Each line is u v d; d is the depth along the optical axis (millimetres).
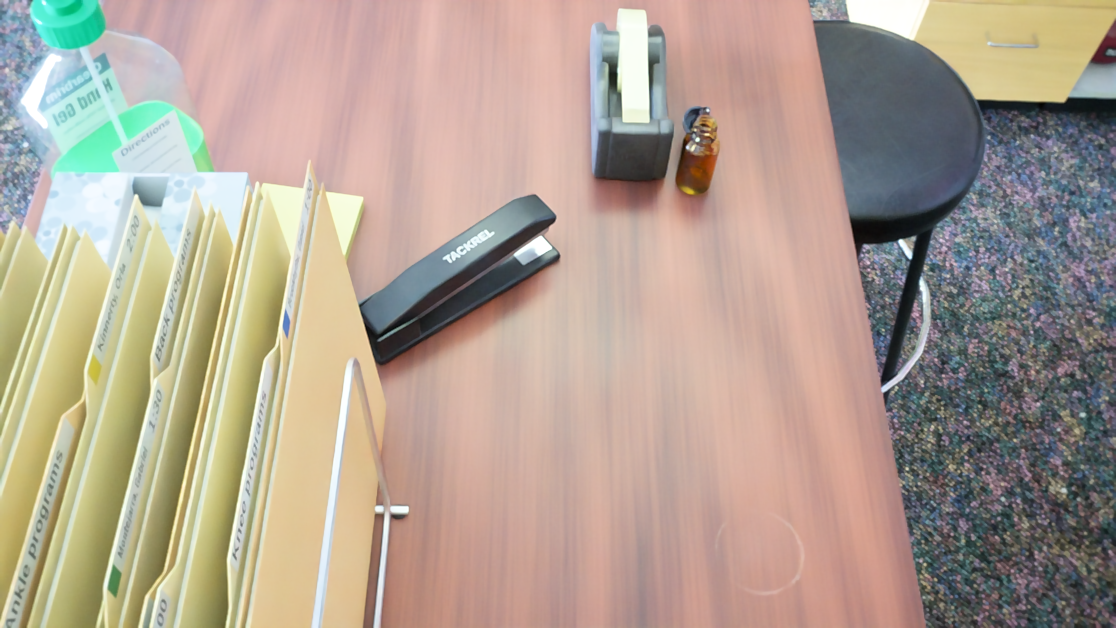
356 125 854
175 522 418
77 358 492
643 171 823
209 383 457
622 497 686
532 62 902
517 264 776
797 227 814
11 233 494
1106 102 2379
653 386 732
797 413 725
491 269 753
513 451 700
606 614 643
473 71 893
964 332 2060
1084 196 2266
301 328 478
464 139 850
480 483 687
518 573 655
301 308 480
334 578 548
